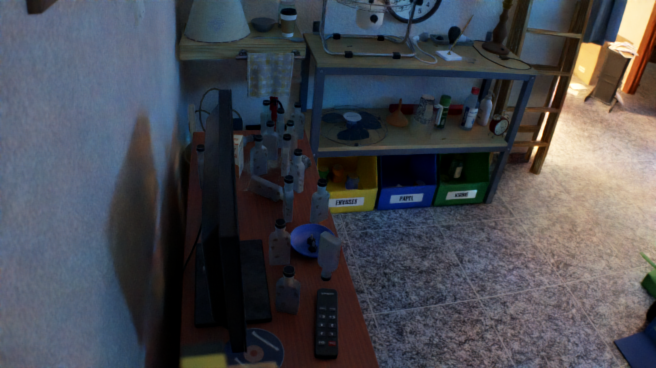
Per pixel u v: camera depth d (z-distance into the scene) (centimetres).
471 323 166.7
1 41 32.5
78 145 53.8
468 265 192.5
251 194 123.3
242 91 204.3
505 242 206.9
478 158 230.9
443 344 158.1
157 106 119.2
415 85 221.2
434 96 227.4
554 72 216.6
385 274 184.3
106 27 66.9
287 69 166.7
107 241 65.1
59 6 45.8
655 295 181.6
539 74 231.9
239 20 164.0
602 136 314.3
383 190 209.4
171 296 125.9
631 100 390.2
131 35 85.9
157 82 119.8
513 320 169.0
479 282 184.7
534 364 152.4
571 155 283.7
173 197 145.6
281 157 139.5
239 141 123.8
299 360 83.5
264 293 94.1
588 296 181.6
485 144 205.1
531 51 221.9
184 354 20.4
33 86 39.7
